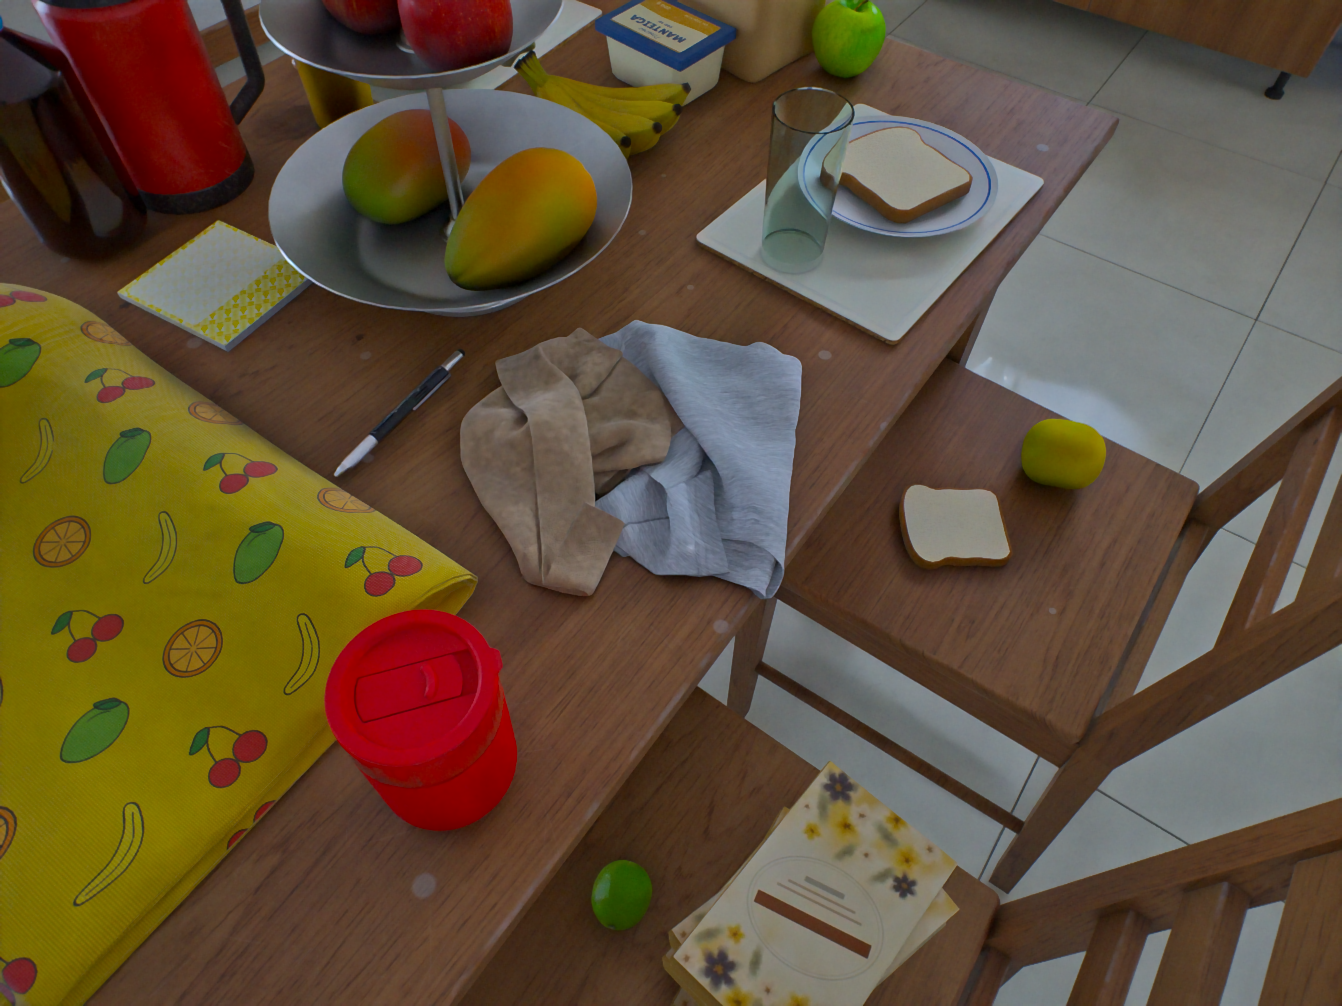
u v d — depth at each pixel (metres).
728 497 0.674
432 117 0.726
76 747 0.557
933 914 0.661
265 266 0.821
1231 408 1.775
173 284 0.805
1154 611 1.017
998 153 0.951
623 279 0.830
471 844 0.540
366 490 0.688
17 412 0.683
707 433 0.683
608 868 0.790
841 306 0.804
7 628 0.604
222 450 0.649
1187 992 0.518
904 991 0.777
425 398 0.726
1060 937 0.727
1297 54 2.251
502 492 0.669
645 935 0.799
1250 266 2.018
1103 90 2.420
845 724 1.205
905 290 0.818
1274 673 0.711
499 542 0.663
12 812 0.534
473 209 0.726
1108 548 1.041
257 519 0.611
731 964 0.602
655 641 0.618
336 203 0.813
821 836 0.652
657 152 0.943
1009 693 0.936
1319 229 2.095
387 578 0.586
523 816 0.549
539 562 0.639
